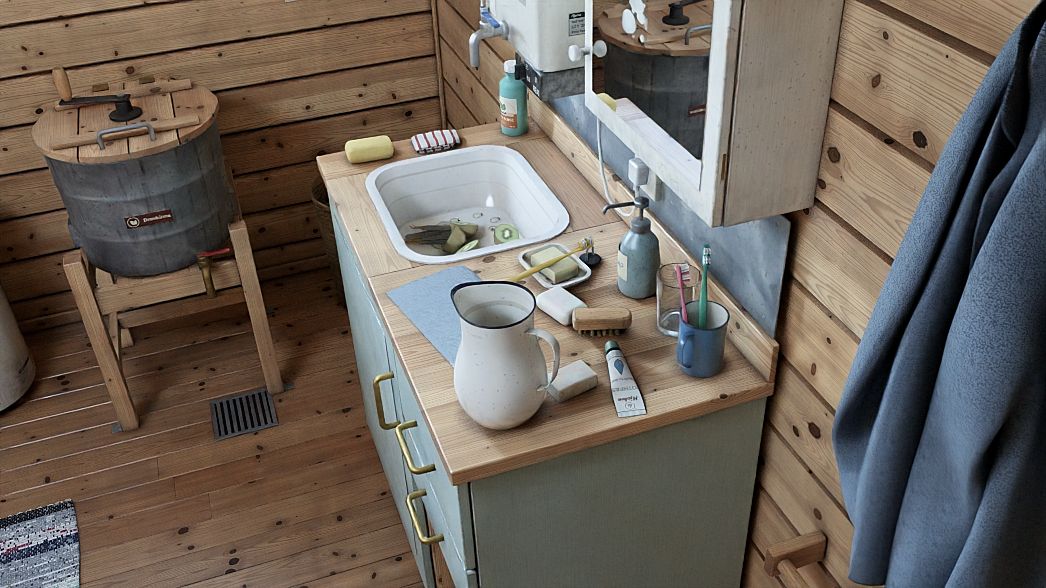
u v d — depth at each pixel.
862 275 1.241
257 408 2.767
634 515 1.565
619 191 1.862
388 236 1.865
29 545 2.381
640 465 1.504
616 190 1.875
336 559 2.319
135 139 2.350
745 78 1.160
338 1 2.890
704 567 1.709
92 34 2.707
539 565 1.551
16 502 2.507
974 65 0.981
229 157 3.032
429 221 2.141
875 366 1.013
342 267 2.251
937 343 0.958
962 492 0.974
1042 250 0.832
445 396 1.484
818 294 1.347
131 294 2.505
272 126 3.044
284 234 3.239
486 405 1.369
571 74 1.711
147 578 2.293
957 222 0.878
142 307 3.196
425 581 2.094
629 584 1.661
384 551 2.333
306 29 2.909
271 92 2.967
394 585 2.251
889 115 1.121
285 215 3.203
